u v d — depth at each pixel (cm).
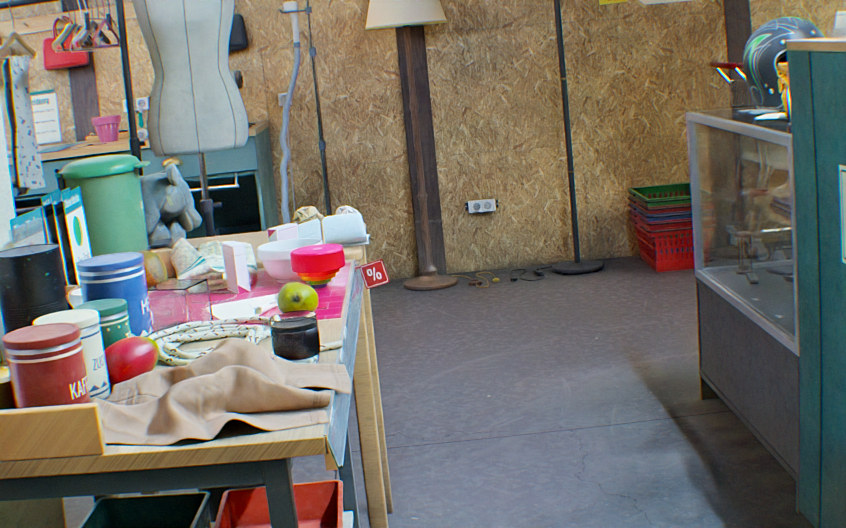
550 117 592.5
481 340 466.4
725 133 596.5
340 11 579.2
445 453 341.4
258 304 206.3
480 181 597.7
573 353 434.5
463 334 478.7
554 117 592.5
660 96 591.9
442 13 551.7
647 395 375.8
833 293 236.3
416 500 307.4
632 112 593.1
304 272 212.5
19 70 379.6
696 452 320.4
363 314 250.1
